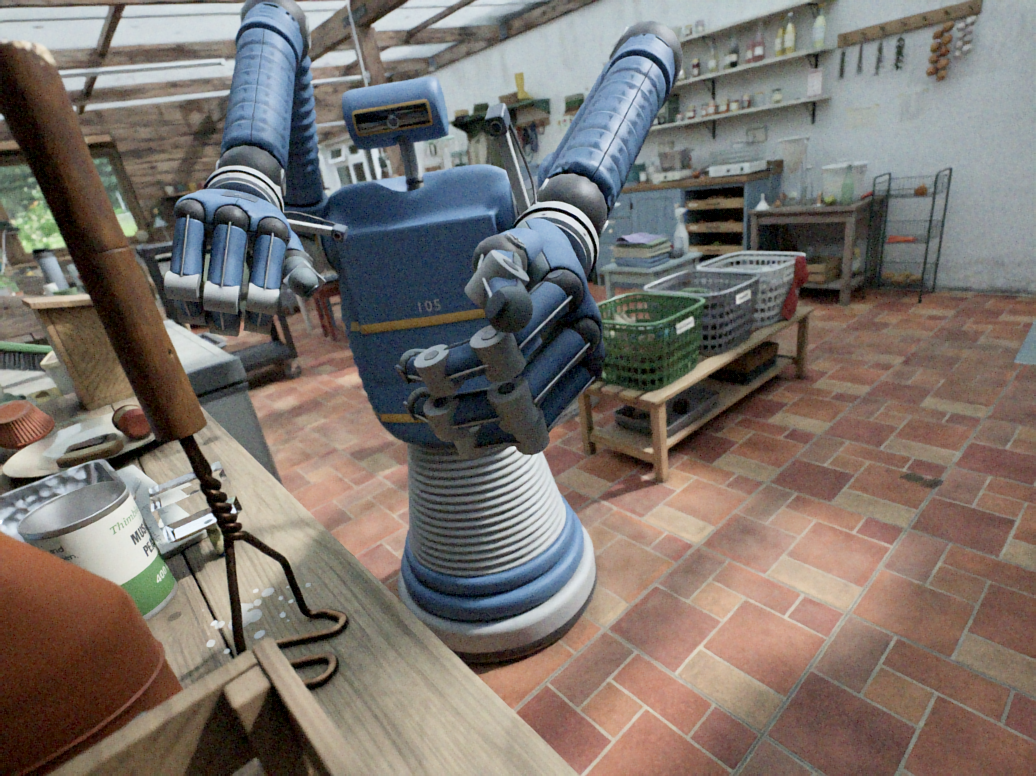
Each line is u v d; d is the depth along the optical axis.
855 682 1.259
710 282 2.596
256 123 0.736
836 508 1.829
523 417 0.353
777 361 2.783
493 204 1.209
